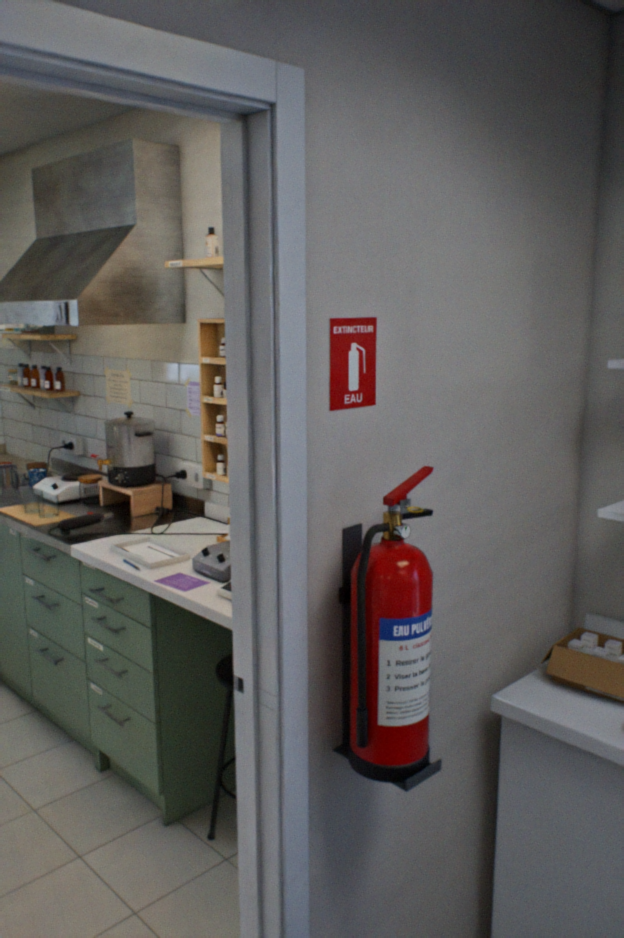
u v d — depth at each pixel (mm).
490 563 1823
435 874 1851
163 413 3338
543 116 1715
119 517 3181
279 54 1212
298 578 1384
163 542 2837
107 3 1016
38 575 3117
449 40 1473
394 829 1711
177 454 3305
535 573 1971
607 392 1975
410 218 1469
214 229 2736
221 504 3126
